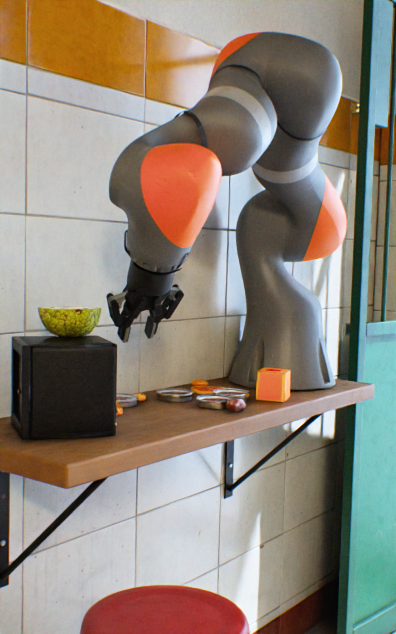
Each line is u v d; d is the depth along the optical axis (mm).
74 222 1449
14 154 1328
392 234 2458
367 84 1981
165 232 1159
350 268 2363
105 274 1524
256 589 2059
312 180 1591
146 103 1584
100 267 1512
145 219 1150
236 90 1259
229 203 1839
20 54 1323
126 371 1592
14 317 1353
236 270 1881
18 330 1362
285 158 1507
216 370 1844
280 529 2139
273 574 2124
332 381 1751
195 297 1760
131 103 1548
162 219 1141
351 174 2325
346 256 2336
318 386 1703
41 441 1176
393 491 2243
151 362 1653
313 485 2273
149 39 1577
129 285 1276
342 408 2387
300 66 1346
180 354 1730
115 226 1537
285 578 2179
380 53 2008
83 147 1454
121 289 1563
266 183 1585
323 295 2240
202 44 1714
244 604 2017
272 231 1698
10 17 1301
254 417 1412
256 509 2031
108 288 1533
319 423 2275
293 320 1704
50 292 1415
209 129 1230
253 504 2018
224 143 1238
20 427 1185
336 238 1715
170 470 1731
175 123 1231
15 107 1323
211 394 1618
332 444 2351
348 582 2085
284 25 1988
